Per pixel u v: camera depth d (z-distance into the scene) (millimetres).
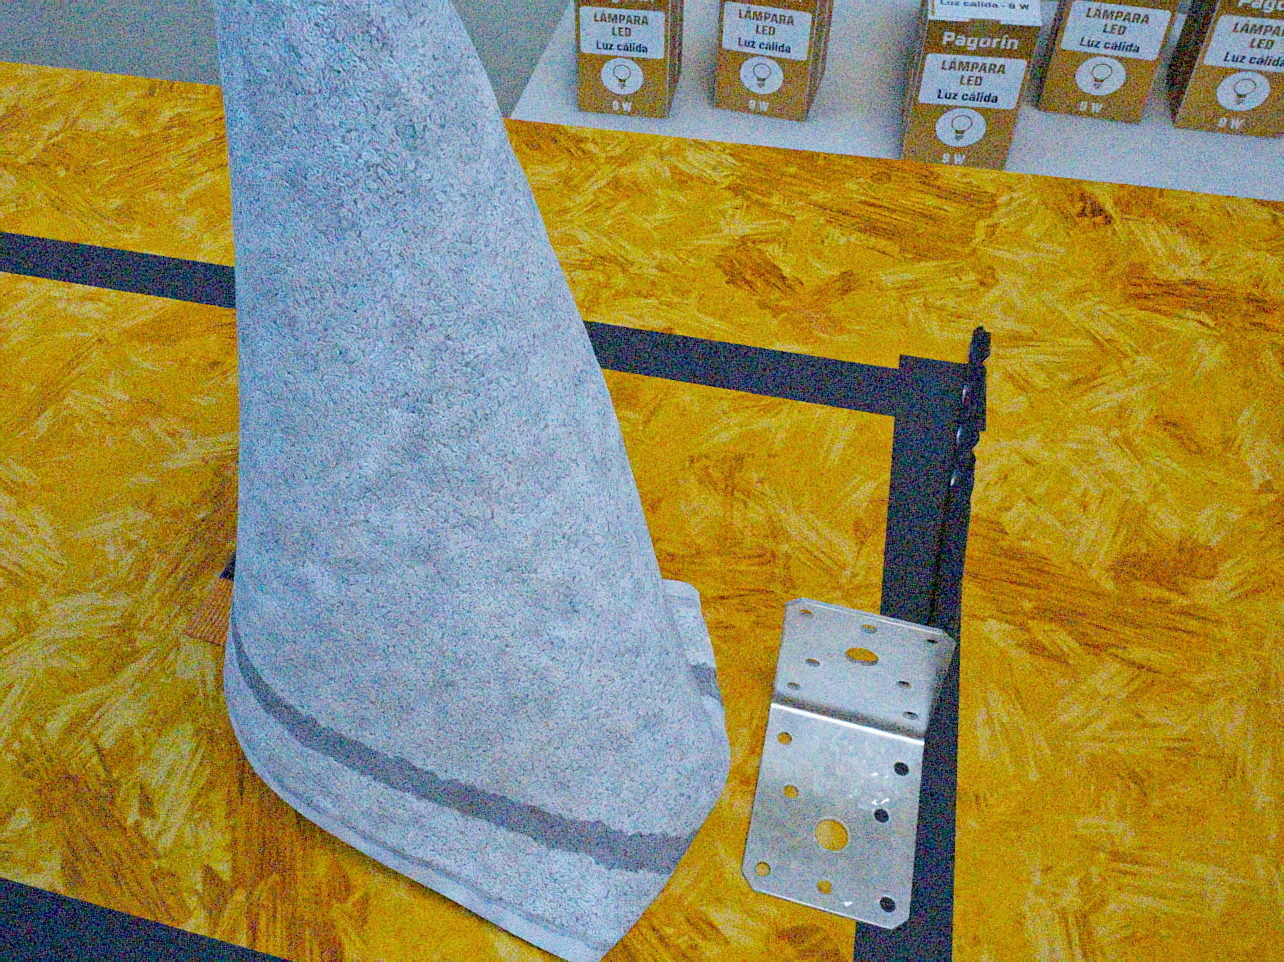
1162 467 531
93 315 645
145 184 725
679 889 419
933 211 661
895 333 598
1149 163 819
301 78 270
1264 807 425
